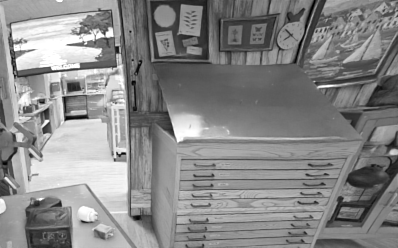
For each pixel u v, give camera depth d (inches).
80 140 251.49
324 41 68.46
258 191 61.20
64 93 359.56
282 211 61.83
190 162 62.24
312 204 57.65
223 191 63.43
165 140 72.17
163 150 76.31
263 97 61.82
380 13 64.28
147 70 85.46
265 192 60.85
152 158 94.54
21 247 38.07
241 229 66.80
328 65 70.77
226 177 61.73
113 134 173.44
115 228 39.41
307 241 63.81
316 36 68.27
